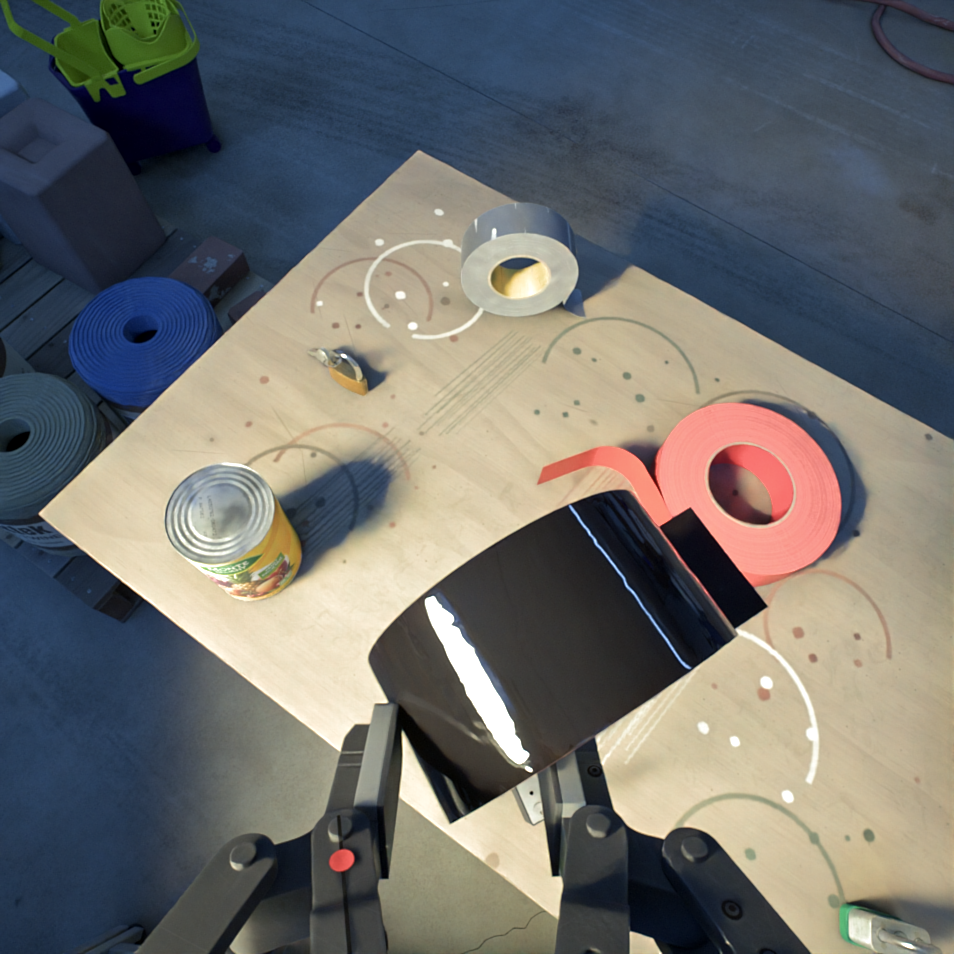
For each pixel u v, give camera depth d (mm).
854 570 560
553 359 633
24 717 1151
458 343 634
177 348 1056
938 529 581
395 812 159
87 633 1216
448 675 153
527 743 142
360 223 690
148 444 573
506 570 153
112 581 1138
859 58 2066
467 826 465
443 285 662
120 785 1116
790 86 1990
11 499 937
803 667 524
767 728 503
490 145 1808
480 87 1907
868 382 1549
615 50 2014
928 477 602
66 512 543
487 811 469
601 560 156
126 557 531
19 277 1392
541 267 623
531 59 1973
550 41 2014
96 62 1579
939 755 502
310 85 1871
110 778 1120
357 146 1779
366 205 701
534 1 2095
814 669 524
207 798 1115
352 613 522
